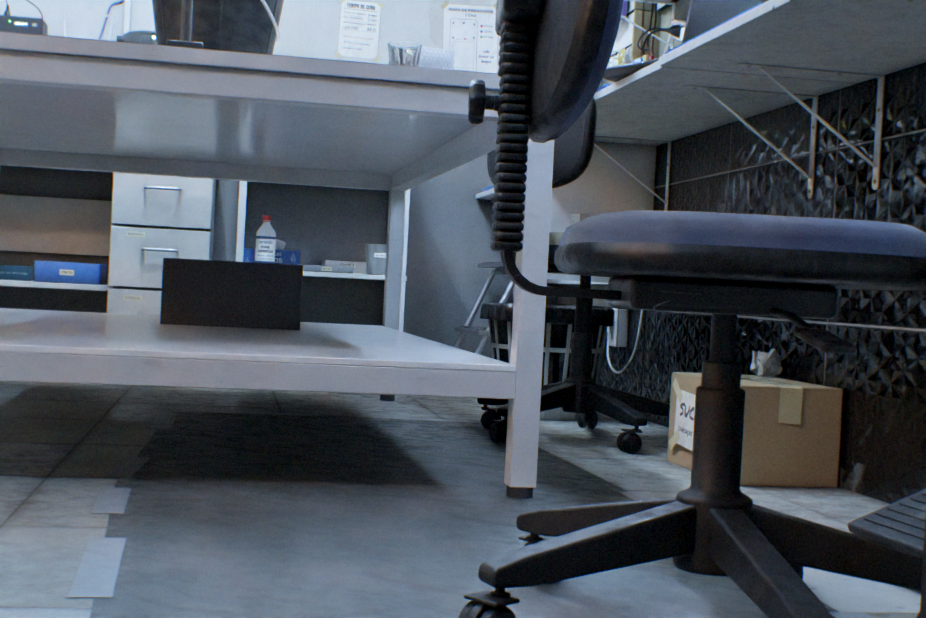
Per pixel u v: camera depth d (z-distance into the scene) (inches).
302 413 138.95
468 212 192.39
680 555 54.39
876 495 97.08
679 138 143.67
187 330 117.29
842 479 102.49
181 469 94.18
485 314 147.59
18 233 180.05
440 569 65.16
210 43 101.13
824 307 52.57
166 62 83.47
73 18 181.63
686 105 119.21
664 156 149.14
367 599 58.16
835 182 106.32
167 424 121.85
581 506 60.49
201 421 125.98
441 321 192.07
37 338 91.10
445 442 119.16
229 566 63.36
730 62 96.84
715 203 132.56
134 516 75.07
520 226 54.24
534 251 88.64
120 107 107.50
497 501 87.19
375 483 92.32
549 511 61.82
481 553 69.65
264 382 85.40
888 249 48.38
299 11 187.22
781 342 115.10
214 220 185.79
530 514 62.69
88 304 182.95
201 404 143.00
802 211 112.04
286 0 186.85
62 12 181.35
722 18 113.42
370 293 190.07
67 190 182.06
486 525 78.05
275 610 55.38
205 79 84.19
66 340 90.47
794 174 114.07
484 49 192.15
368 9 188.90
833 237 48.08
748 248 47.80
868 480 98.37
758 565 48.92
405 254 173.67
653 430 140.32
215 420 127.49
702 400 55.25
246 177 155.36
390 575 63.22
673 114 125.40
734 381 55.12
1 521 71.78
